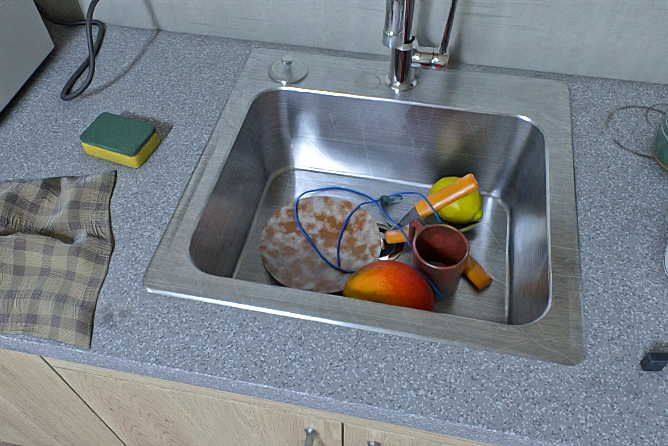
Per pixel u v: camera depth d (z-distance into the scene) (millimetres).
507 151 953
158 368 664
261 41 1038
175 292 713
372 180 1056
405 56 892
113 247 762
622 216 778
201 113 920
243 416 866
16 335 686
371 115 957
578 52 931
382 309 695
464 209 942
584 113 904
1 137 894
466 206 942
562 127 881
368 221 977
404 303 765
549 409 620
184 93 951
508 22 915
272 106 975
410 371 649
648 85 941
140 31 1059
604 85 943
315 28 994
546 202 797
